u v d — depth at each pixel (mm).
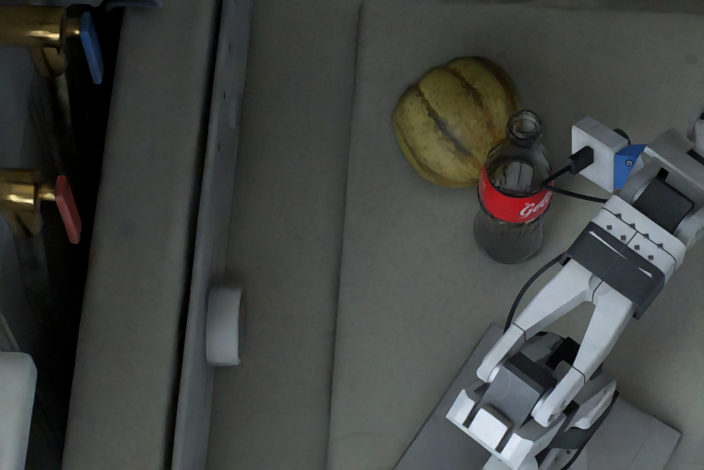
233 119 1335
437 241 1366
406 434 1303
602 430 1291
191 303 1209
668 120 1406
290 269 1385
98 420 1156
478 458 1284
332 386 1325
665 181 1110
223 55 1289
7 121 1144
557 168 1390
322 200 1409
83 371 1171
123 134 1242
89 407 1160
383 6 1454
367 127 1408
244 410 1338
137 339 1179
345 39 1469
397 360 1327
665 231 1070
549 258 1359
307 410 1337
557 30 1442
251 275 1383
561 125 1406
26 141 1237
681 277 1351
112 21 1537
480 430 1064
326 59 1462
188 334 1200
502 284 1351
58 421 1394
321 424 1332
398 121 1341
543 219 1372
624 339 1331
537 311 1072
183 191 1227
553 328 1335
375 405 1312
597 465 1280
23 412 1003
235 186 1415
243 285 1280
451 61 1339
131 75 1262
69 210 1072
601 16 1447
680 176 1104
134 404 1160
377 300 1347
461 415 1068
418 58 1433
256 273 1384
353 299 1347
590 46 1435
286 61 1461
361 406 1312
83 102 1431
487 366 1064
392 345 1332
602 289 1074
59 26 1098
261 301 1374
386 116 1412
